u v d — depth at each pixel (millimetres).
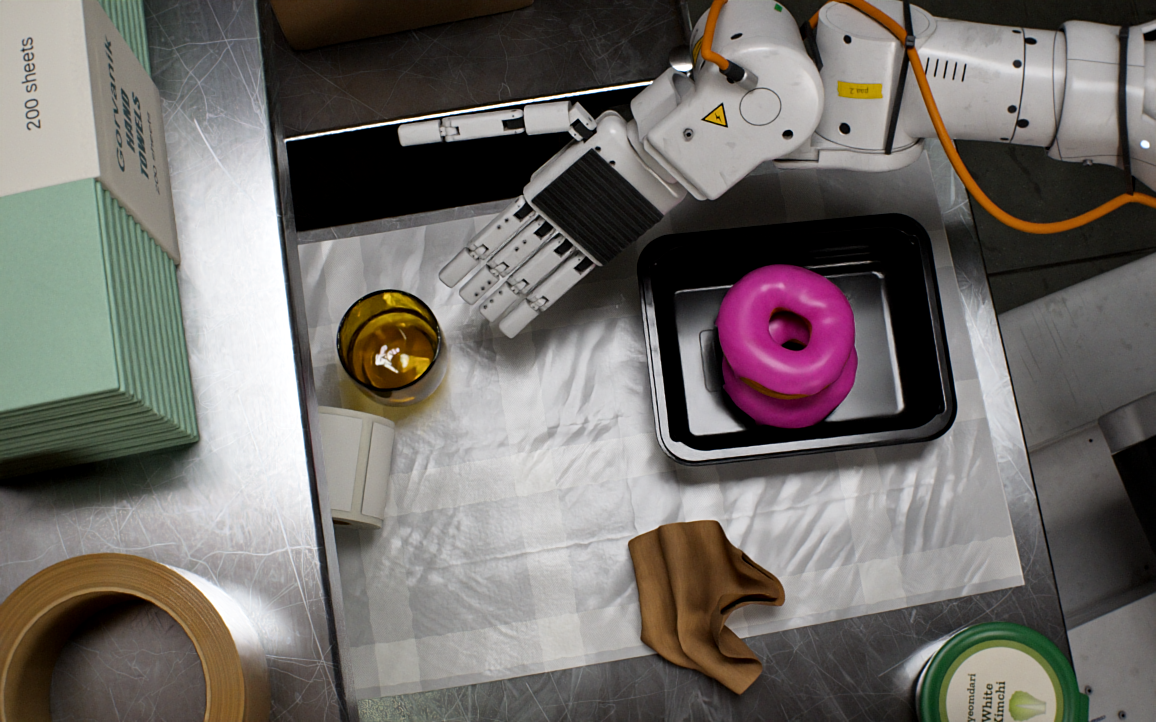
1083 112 905
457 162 1496
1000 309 2067
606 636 1108
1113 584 1765
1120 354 1665
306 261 1173
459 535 1125
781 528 1127
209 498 581
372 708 1096
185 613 523
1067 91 905
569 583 1117
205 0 629
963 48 919
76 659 566
